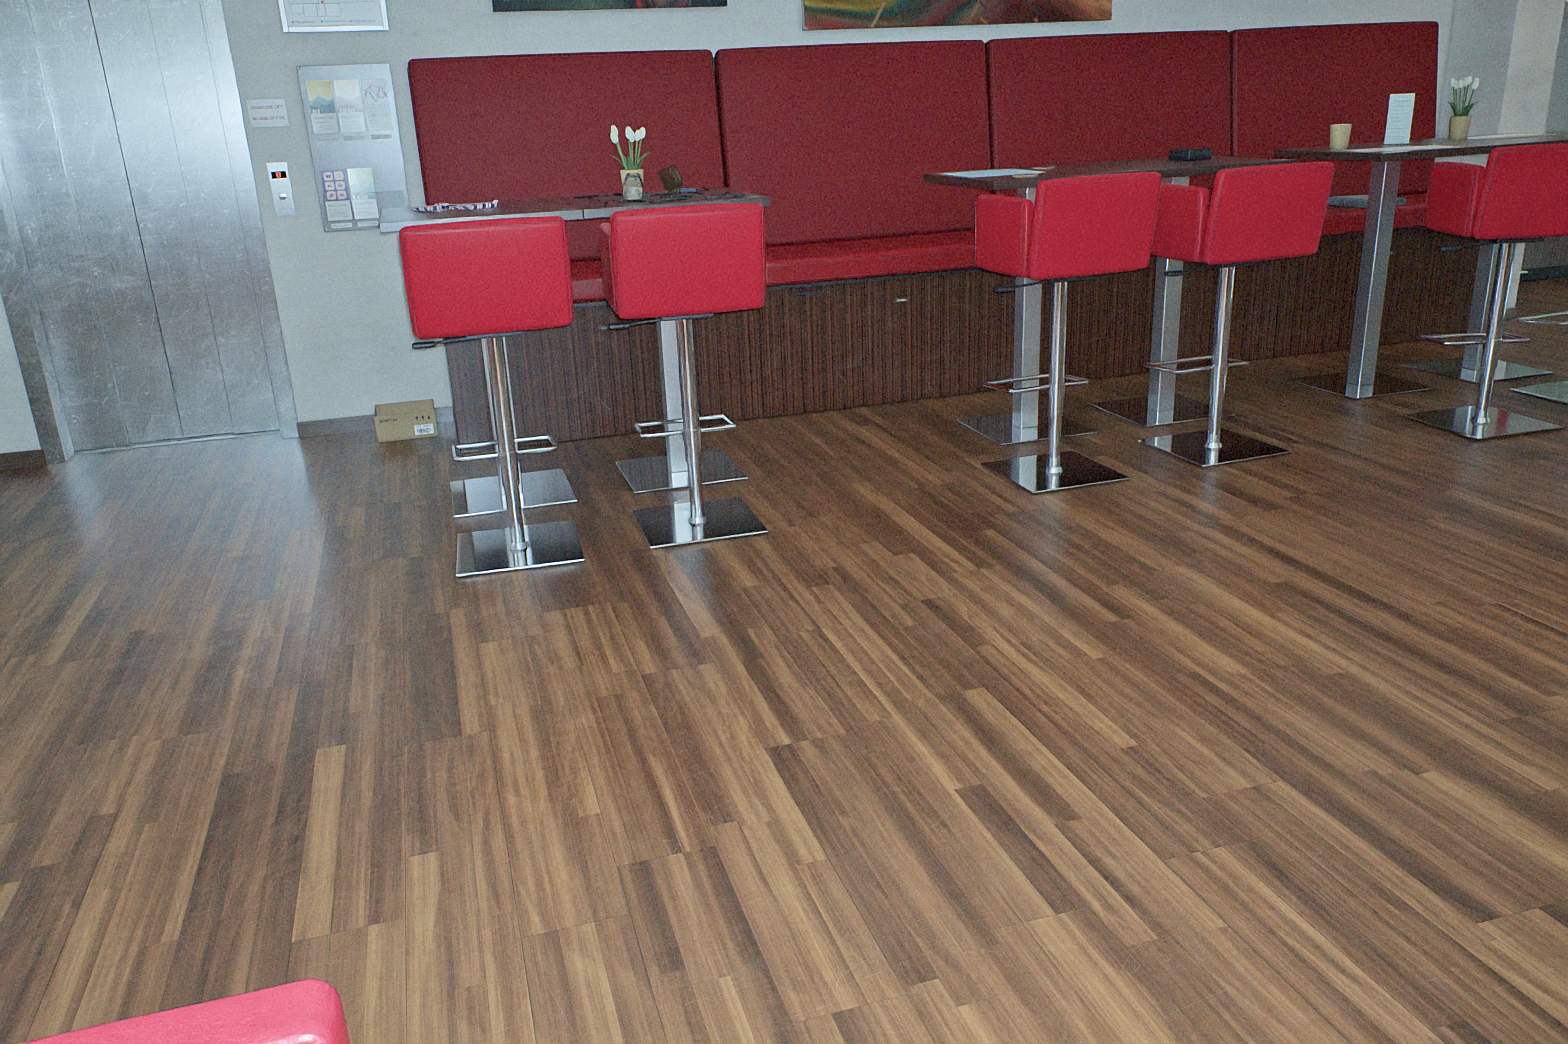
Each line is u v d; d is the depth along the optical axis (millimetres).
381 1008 1963
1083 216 3967
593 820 2448
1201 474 4415
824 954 2036
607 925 2133
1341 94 6367
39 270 5163
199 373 5499
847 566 3705
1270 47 6211
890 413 5457
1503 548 3615
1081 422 5167
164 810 2559
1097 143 6028
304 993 874
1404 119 5308
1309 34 6261
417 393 5608
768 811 2450
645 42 5433
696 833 2388
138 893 2288
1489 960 1960
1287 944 2013
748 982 1980
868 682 2968
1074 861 2250
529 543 3990
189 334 5439
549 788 2570
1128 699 2830
